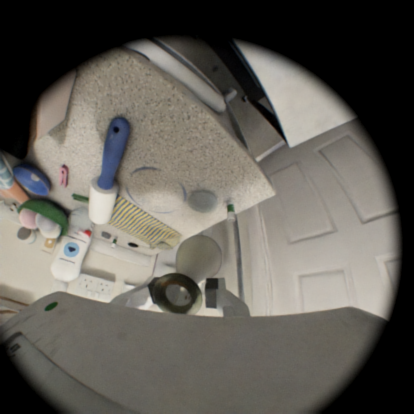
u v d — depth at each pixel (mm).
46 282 370
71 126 125
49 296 67
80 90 87
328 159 481
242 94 529
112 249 561
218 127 133
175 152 172
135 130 142
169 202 280
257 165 184
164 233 399
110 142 137
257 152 863
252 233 703
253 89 392
